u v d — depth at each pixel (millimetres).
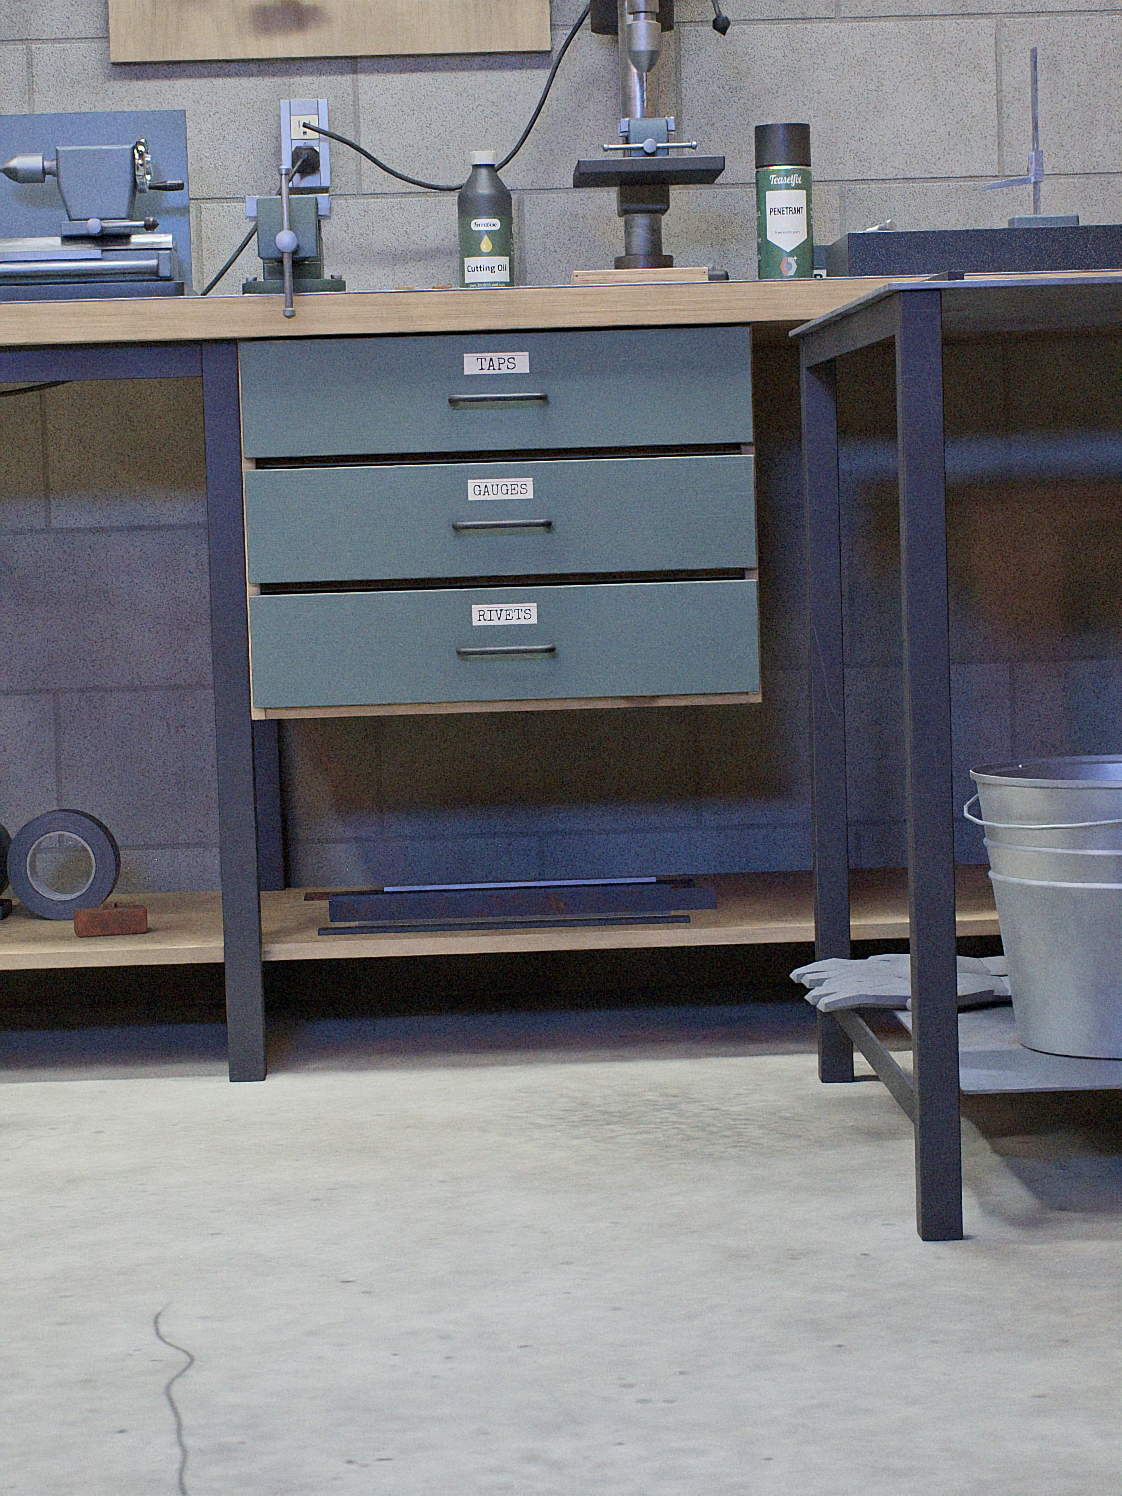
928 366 2879
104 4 4370
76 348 3791
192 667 4435
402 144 4395
